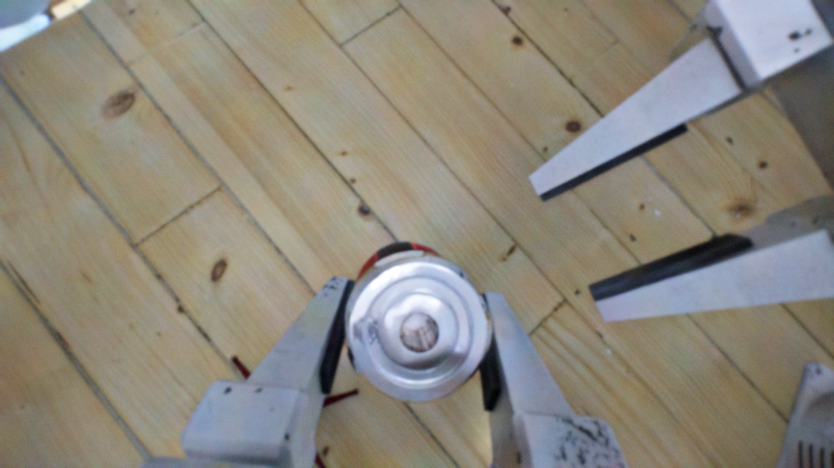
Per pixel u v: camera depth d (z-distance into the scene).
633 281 0.074
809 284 0.060
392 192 0.301
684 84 0.064
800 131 0.079
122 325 0.263
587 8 0.356
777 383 0.305
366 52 0.323
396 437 0.267
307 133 0.303
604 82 0.342
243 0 0.320
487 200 0.309
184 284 0.272
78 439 0.247
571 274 0.304
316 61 0.316
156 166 0.286
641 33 0.357
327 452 0.261
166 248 0.275
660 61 0.353
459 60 0.331
